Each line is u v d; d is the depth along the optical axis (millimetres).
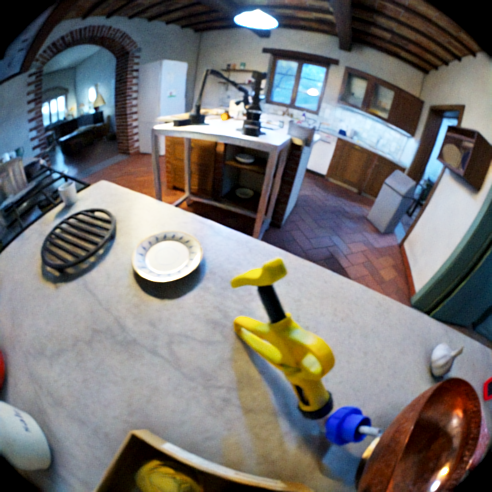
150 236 315
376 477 52
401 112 1988
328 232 2045
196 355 206
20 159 342
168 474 86
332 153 2916
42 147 1446
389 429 95
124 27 1140
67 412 108
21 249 250
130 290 252
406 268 1779
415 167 2150
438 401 110
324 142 2859
